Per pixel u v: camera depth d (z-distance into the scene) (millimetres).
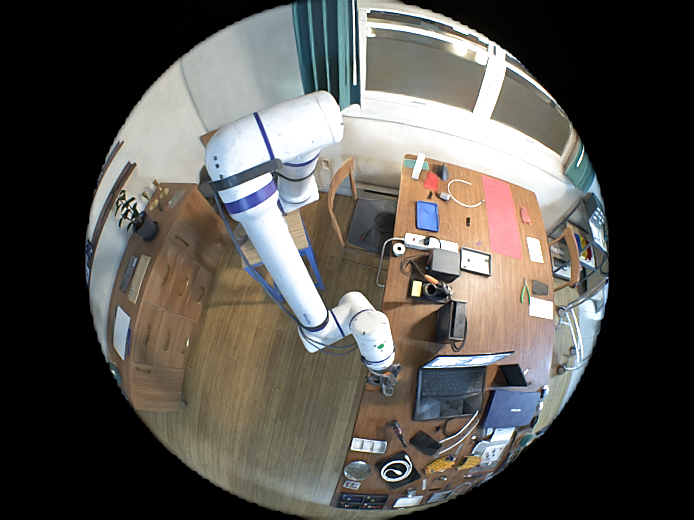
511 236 1088
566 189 1211
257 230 446
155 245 1063
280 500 993
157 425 1170
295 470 1183
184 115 1277
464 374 815
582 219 1346
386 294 983
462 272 1014
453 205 1172
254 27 718
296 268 533
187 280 1347
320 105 357
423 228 1096
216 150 333
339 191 2113
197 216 1343
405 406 788
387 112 1277
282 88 1216
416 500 546
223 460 1155
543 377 759
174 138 1284
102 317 795
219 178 361
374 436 739
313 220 2036
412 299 971
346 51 858
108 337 800
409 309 953
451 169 1287
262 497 982
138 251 1053
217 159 339
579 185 962
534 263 1019
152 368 980
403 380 833
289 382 1492
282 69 1075
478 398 763
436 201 1182
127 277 977
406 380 833
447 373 822
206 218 1443
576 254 1035
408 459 671
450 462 645
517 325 892
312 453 1258
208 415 1340
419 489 591
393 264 1039
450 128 1240
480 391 777
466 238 1087
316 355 1575
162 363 1089
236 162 350
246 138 336
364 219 1489
